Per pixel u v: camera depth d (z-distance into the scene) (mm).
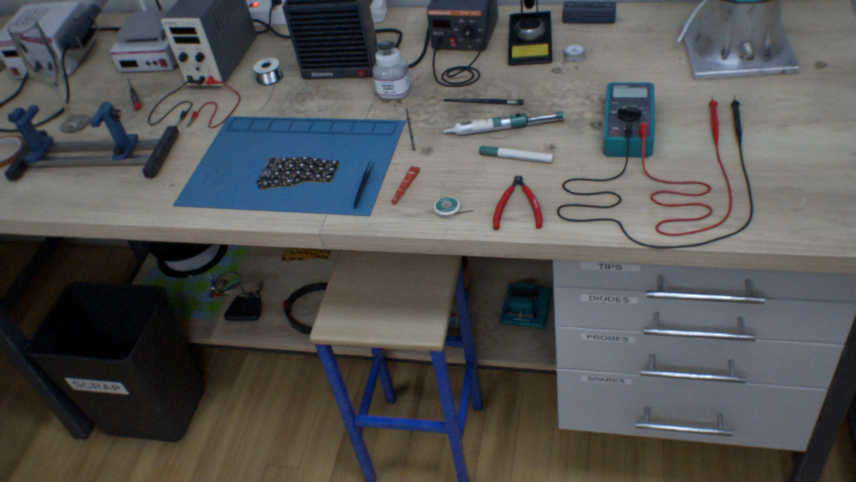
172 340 1887
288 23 1496
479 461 1837
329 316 1483
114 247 2523
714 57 1428
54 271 2477
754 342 1300
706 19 1430
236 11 1631
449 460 1848
